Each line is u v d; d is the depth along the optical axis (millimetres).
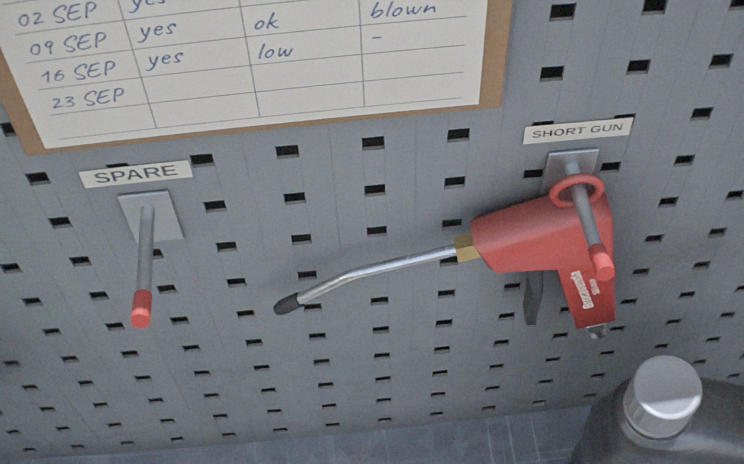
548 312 631
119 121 413
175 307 575
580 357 697
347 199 501
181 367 643
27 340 592
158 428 727
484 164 488
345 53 395
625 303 679
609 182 513
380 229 565
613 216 542
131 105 406
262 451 764
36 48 371
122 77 391
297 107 419
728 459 574
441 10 380
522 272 583
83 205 480
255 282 560
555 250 512
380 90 416
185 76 395
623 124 471
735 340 707
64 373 635
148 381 657
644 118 469
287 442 768
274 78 402
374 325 620
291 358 647
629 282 609
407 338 640
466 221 530
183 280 550
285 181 482
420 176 491
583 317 582
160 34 374
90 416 698
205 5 365
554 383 732
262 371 660
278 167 472
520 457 758
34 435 720
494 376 708
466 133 499
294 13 373
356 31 385
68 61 380
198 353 628
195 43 381
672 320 711
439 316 619
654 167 506
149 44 378
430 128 459
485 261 519
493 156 483
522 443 764
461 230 537
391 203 508
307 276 601
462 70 410
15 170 450
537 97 448
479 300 607
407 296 593
